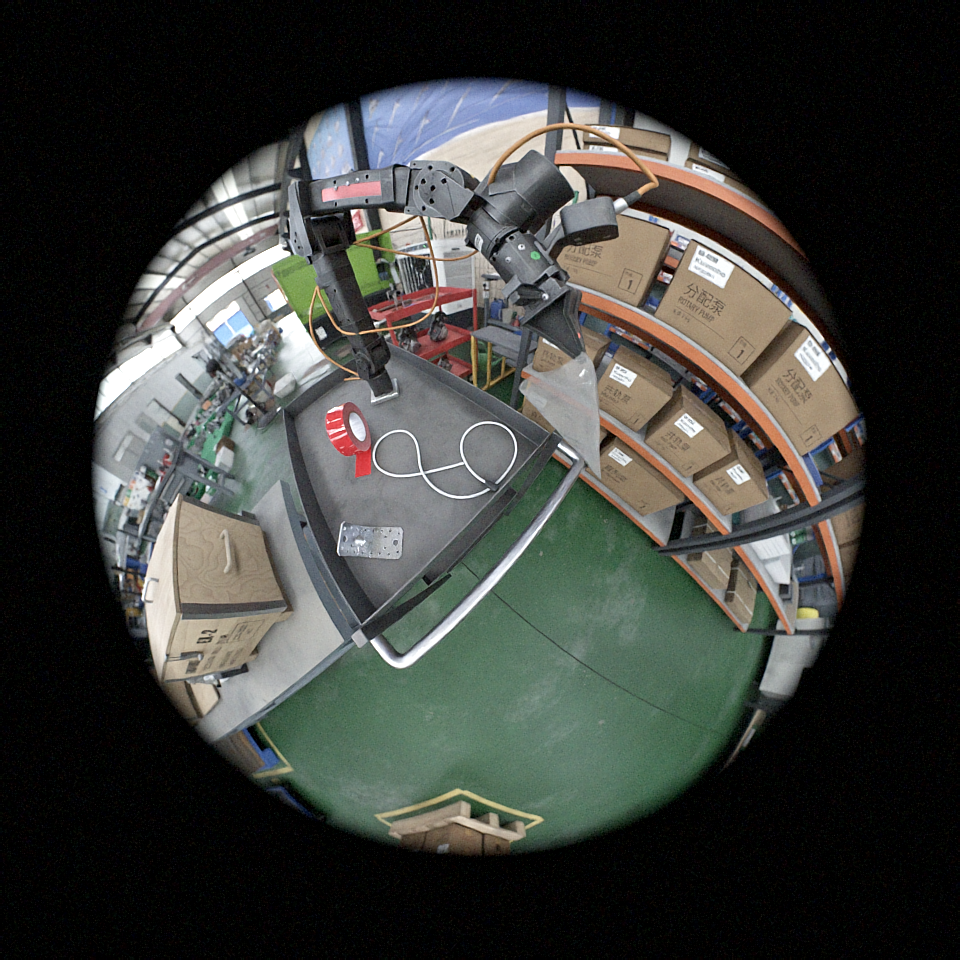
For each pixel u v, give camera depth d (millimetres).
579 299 134
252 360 1714
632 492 850
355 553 246
